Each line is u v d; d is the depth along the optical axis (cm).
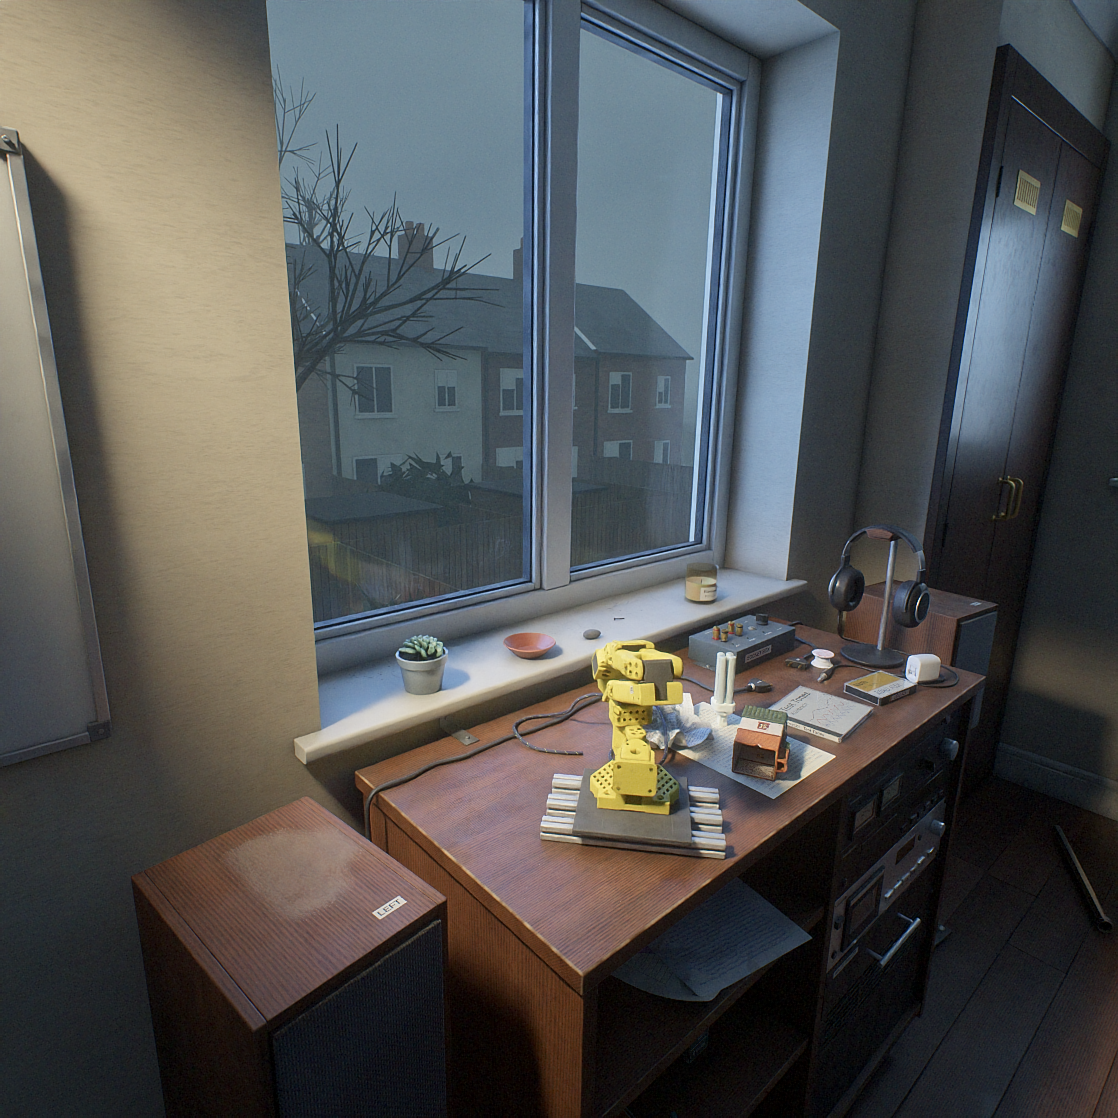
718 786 94.3
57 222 67.2
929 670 126.4
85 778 77.8
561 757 101.2
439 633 128.3
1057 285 202.7
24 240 64.6
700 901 75.8
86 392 71.2
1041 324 200.0
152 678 80.4
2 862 74.2
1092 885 202.5
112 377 72.4
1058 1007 162.4
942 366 169.6
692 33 142.0
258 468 83.8
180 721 83.4
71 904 79.4
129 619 77.7
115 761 79.5
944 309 167.5
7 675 70.3
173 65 70.9
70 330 69.4
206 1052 61.6
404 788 93.0
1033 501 228.4
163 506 77.8
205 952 59.8
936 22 160.1
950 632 151.0
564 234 130.1
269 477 84.9
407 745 106.1
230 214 76.8
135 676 79.2
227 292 78.0
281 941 61.1
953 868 208.6
